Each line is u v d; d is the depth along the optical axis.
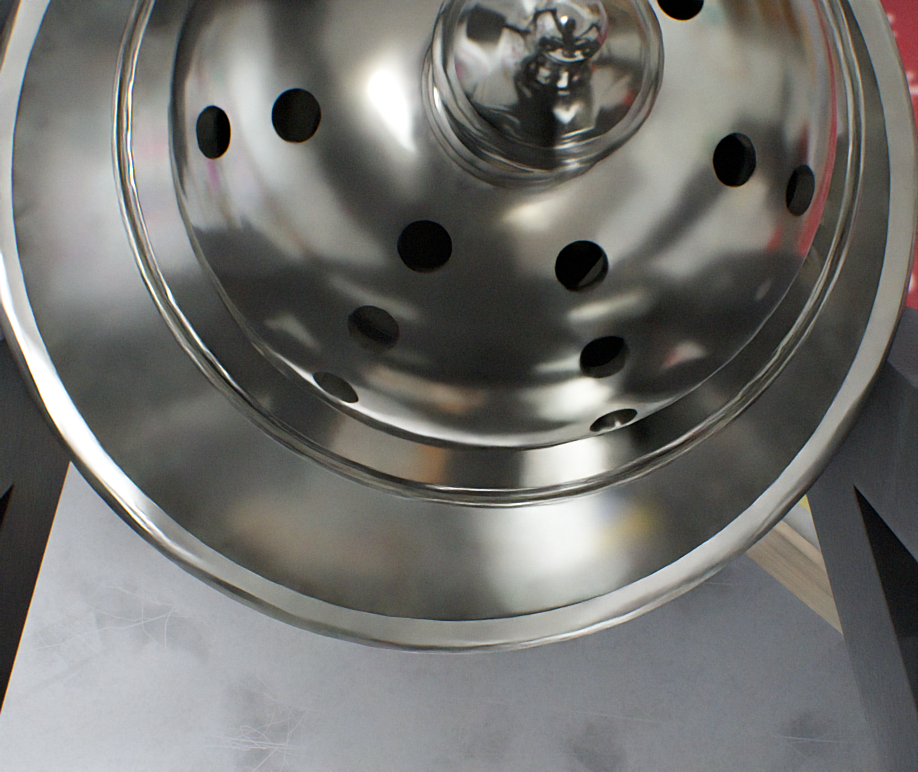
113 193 0.117
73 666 0.355
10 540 0.130
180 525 0.118
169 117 0.089
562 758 0.360
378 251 0.084
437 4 0.083
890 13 0.258
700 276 0.087
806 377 0.121
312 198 0.084
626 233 0.085
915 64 0.257
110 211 0.117
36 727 0.353
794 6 0.088
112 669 0.356
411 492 0.097
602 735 0.362
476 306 0.085
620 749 0.361
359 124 0.083
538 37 0.069
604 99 0.074
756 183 0.087
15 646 0.133
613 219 0.084
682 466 0.120
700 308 0.087
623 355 0.088
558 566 0.120
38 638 0.356
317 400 0.095
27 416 0.132
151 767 0.354
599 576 0.121
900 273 0.122
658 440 0.098
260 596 0.119
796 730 0.365
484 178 0.083
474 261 0.084
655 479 0.120
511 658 0.363
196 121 0.087
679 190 0.085
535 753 0.360
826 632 0.368
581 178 0.084
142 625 0.358
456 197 0.083
